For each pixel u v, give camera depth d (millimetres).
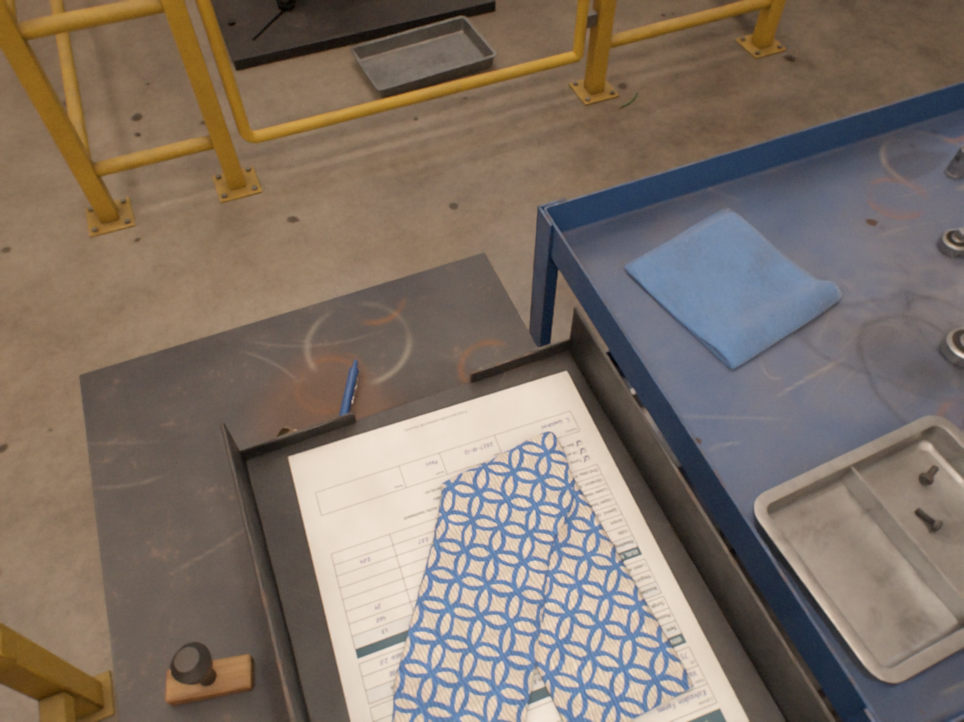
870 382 787
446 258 2045
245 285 1996
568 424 565
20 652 1163
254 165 2268
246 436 768
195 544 703
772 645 436
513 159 2274
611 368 533
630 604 484
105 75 2529
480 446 555
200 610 668
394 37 2565
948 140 1004
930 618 645
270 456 553
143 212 2156
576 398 578
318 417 780
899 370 795
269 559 509
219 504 726
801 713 430
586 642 471
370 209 2157
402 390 798
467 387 586
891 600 654
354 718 451
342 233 2103
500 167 2254
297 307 1952
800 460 736
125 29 2683
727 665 467
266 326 849
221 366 818
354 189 2205
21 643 1175
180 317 1936
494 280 885
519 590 486
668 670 461
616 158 2272
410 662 465
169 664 642
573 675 460
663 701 451
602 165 2255
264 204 2172
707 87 2465
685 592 493
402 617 484
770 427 757
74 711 1290
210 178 2237
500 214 2140
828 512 700
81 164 1968
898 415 764
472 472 533
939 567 670
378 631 480
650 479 530
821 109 2393
